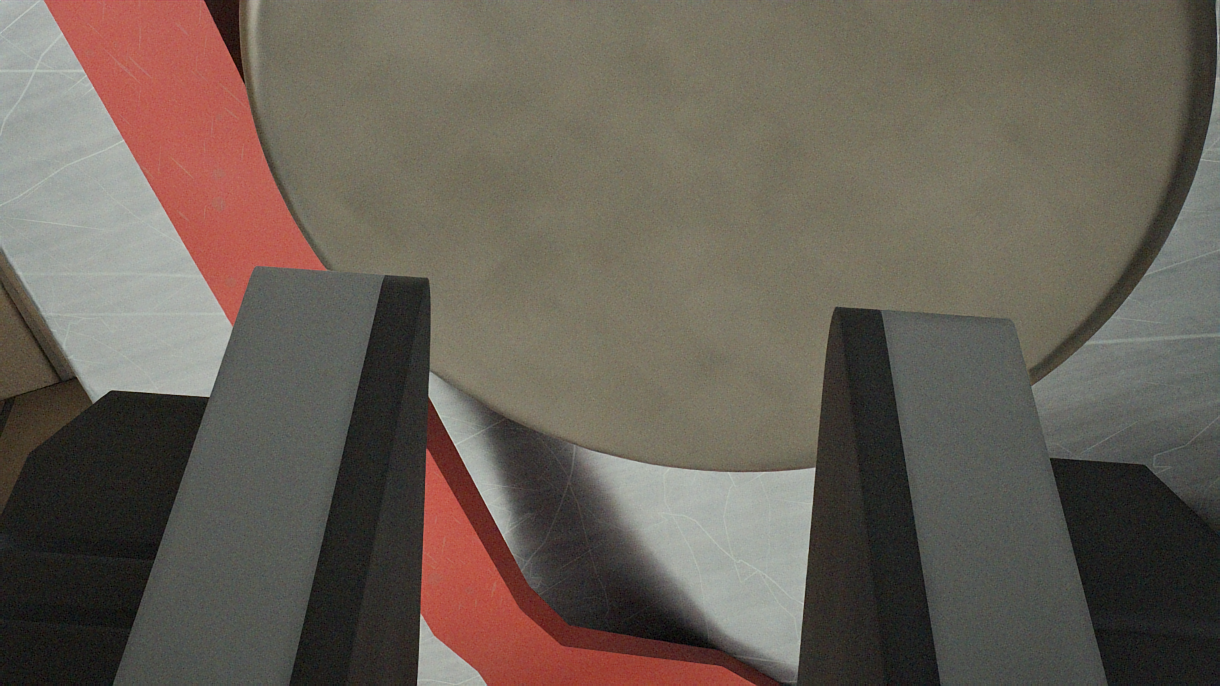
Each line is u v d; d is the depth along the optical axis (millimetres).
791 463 403
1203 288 503
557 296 392
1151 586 92
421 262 392
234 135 478
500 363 400
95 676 84
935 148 371
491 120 378
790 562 549
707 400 399
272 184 481
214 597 81
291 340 97
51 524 93
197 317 535
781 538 546
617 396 400
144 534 92
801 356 392
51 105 512
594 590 560
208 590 82
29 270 534
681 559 552
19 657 85
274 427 91
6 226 528
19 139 517
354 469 89
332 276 102
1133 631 90
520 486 547
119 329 539
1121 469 100
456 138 380
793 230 381
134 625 80
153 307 535
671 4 364
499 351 399
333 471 89
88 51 476
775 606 556
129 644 79
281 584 82
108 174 519
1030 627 82
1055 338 385
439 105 377
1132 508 97
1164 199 371
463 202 385
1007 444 93
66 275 533
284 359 96
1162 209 372
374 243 391
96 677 84
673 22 366
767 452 402
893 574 84
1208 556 94
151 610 80
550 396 402
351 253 392
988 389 96
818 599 103
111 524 93
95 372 545
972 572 85
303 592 82
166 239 525
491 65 373
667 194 380
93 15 473
